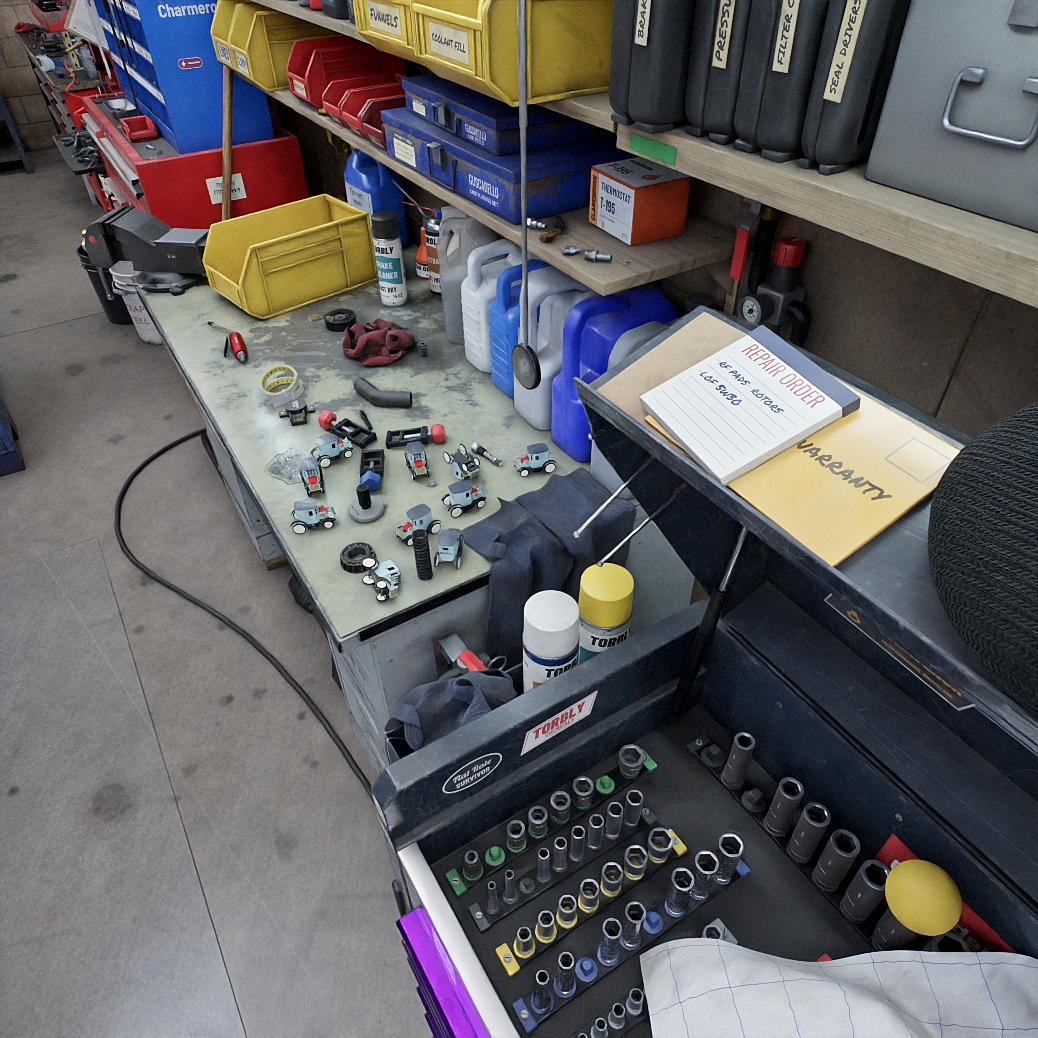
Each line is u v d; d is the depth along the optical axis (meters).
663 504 0.690
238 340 1.750
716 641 0.902
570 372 1.314
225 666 2.256
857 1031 0.640
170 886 1.771
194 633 2.355
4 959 1.658
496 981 0.745
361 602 1.155
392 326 1.775
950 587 0.354
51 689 2.203
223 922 1.709
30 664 2.273
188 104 2.265
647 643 0.869
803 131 0.721
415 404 1.574
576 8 0.921
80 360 3.676
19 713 2.142
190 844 1.847
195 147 2.336
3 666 2.269
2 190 5.652
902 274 0.987
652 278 1.083
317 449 1.425
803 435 0.458
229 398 1.604
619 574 0.893
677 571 1.524
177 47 2.174
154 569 2.572
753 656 0.855
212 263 1.923
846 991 0.663
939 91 0.627
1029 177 0.595
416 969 0.868
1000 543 0.347
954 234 0.615
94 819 1.899
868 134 0.713
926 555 0.401
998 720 0.347
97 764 2.016
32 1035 1.549
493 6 0.871
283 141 2.414
